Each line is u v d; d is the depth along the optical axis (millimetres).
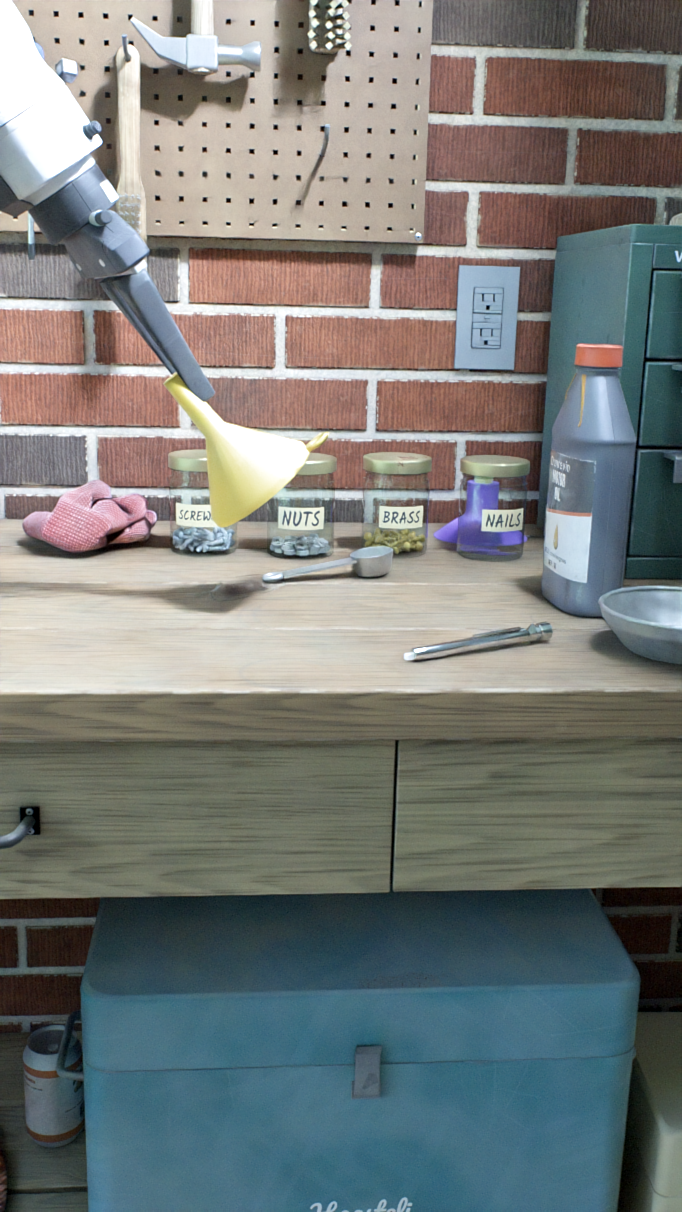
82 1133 1368
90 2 1231
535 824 876
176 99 1262
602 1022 1053
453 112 1308
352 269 1342
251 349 1355
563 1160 1088
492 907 1175
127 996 1013
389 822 866
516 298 1361
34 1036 1350
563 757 864
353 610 1020
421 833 871
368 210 1307
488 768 861
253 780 849
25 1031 1562
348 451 1394
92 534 1178
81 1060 1341
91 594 1051
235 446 963
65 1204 1262
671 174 1343
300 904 1171
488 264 1353
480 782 864
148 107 1261
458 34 1287
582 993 1044
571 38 1297
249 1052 1031
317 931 1123
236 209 1295
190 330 1344
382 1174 1076
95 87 1252
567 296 1284
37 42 1236
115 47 1244
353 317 1356
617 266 1113
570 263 1272
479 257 1351
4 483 1371
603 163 1334
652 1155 1146
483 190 1334
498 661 887
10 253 1307
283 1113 1050
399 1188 1081
